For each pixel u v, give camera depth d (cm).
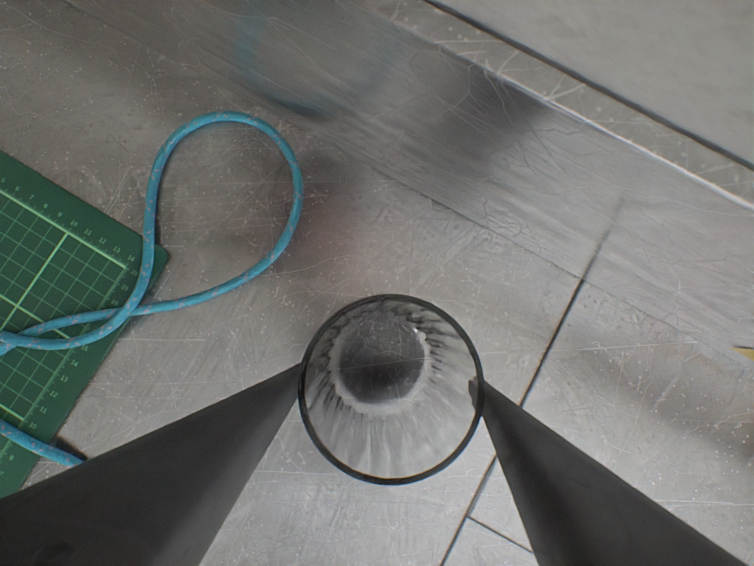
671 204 14.2
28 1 26.4
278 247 24.6
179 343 24.5
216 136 25.8
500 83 13.0
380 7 12.9
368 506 23.8
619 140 12.7
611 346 25.0
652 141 12.6
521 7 12.1
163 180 25.5
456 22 12.9
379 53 14.7
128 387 24.2
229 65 22.3
